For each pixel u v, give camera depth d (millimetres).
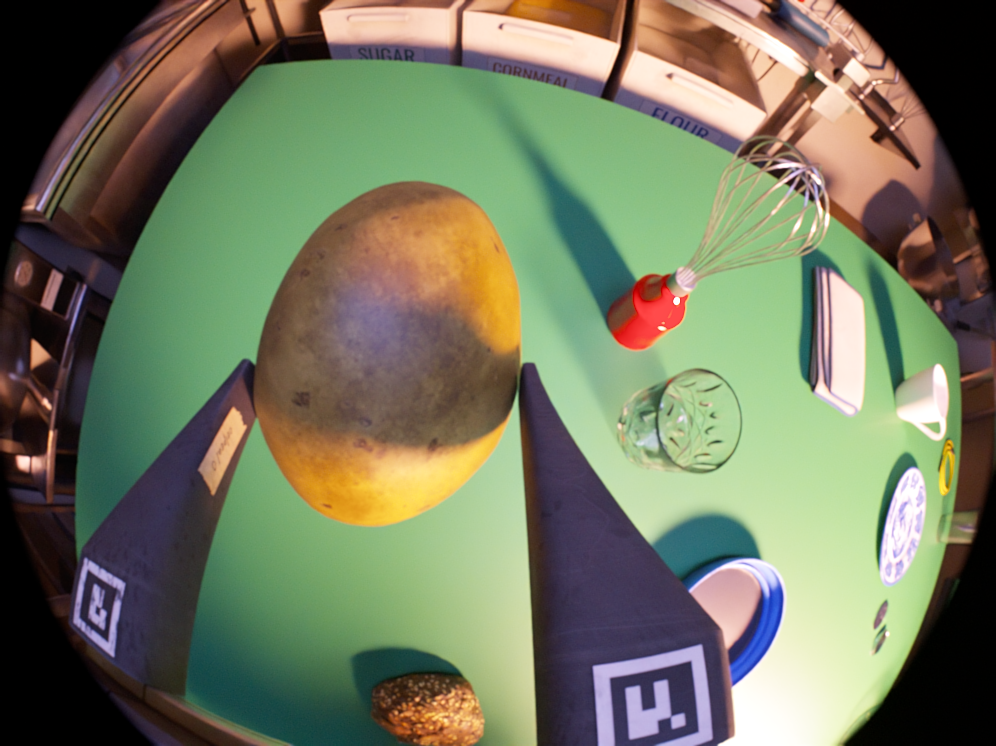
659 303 313
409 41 642
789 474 379
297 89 434
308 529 335
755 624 340
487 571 341
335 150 412
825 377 378
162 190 594
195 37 366
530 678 321
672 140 454
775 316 414
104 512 303
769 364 401
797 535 365
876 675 315
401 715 269
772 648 335
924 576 361
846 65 276
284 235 387
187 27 322
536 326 387
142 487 60
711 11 368
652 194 430
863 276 453
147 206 567
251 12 811
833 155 1025
